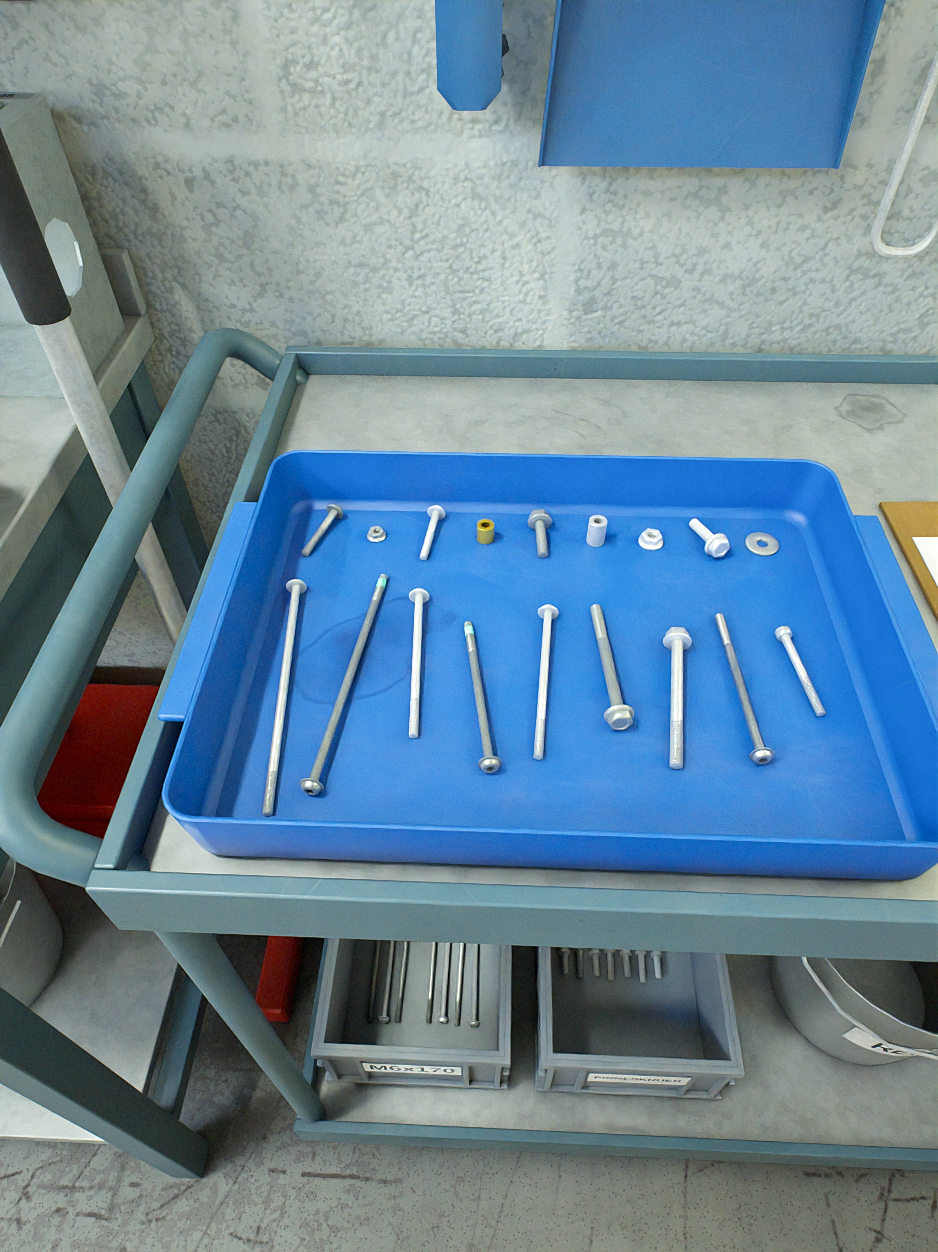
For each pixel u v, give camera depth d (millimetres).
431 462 591
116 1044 981
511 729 482
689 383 735
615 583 562
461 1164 1049
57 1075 683
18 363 723
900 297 771
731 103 611
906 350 811
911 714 448
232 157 704
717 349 819
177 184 722
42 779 657
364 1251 991
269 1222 1011
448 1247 993
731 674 508
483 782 458
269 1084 1112
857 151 680
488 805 448
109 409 721
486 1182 1036
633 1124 870
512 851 407
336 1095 890
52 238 705
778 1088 891
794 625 535
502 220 734
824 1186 1031
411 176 709
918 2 604
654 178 702
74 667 455
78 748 1114
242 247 762
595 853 404
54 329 539
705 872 419
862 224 723
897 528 597
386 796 453
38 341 748
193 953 489
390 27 629
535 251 753
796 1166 1045
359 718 488
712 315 792
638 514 609
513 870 427
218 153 702
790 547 584
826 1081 895
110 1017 1002
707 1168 1044
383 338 825
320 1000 842
